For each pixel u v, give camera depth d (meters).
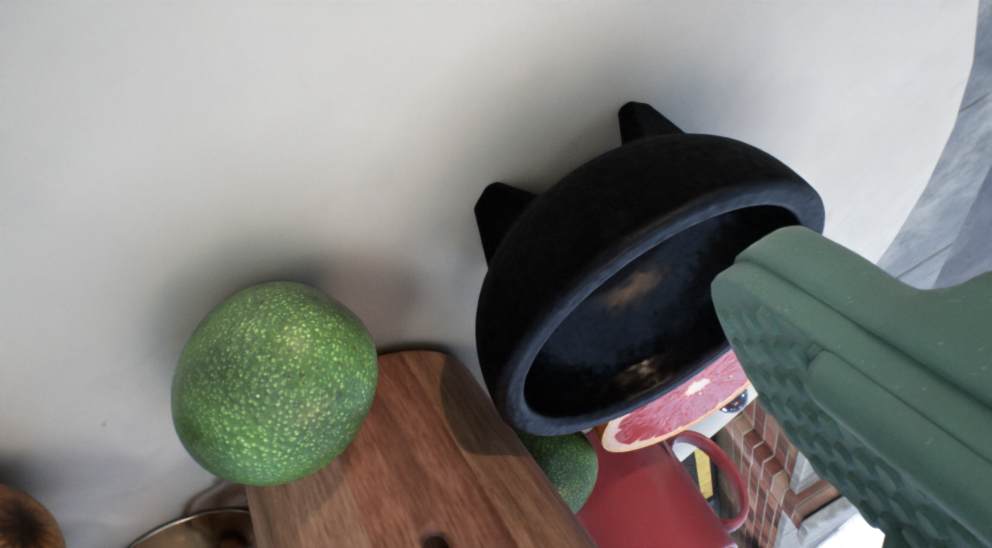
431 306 0.313
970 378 0.055
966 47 0.363
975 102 1.314
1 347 0.224
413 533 0.263
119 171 0.199
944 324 0.060
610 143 0.288
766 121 0.328
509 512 0.274
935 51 0.352
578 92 0.259
